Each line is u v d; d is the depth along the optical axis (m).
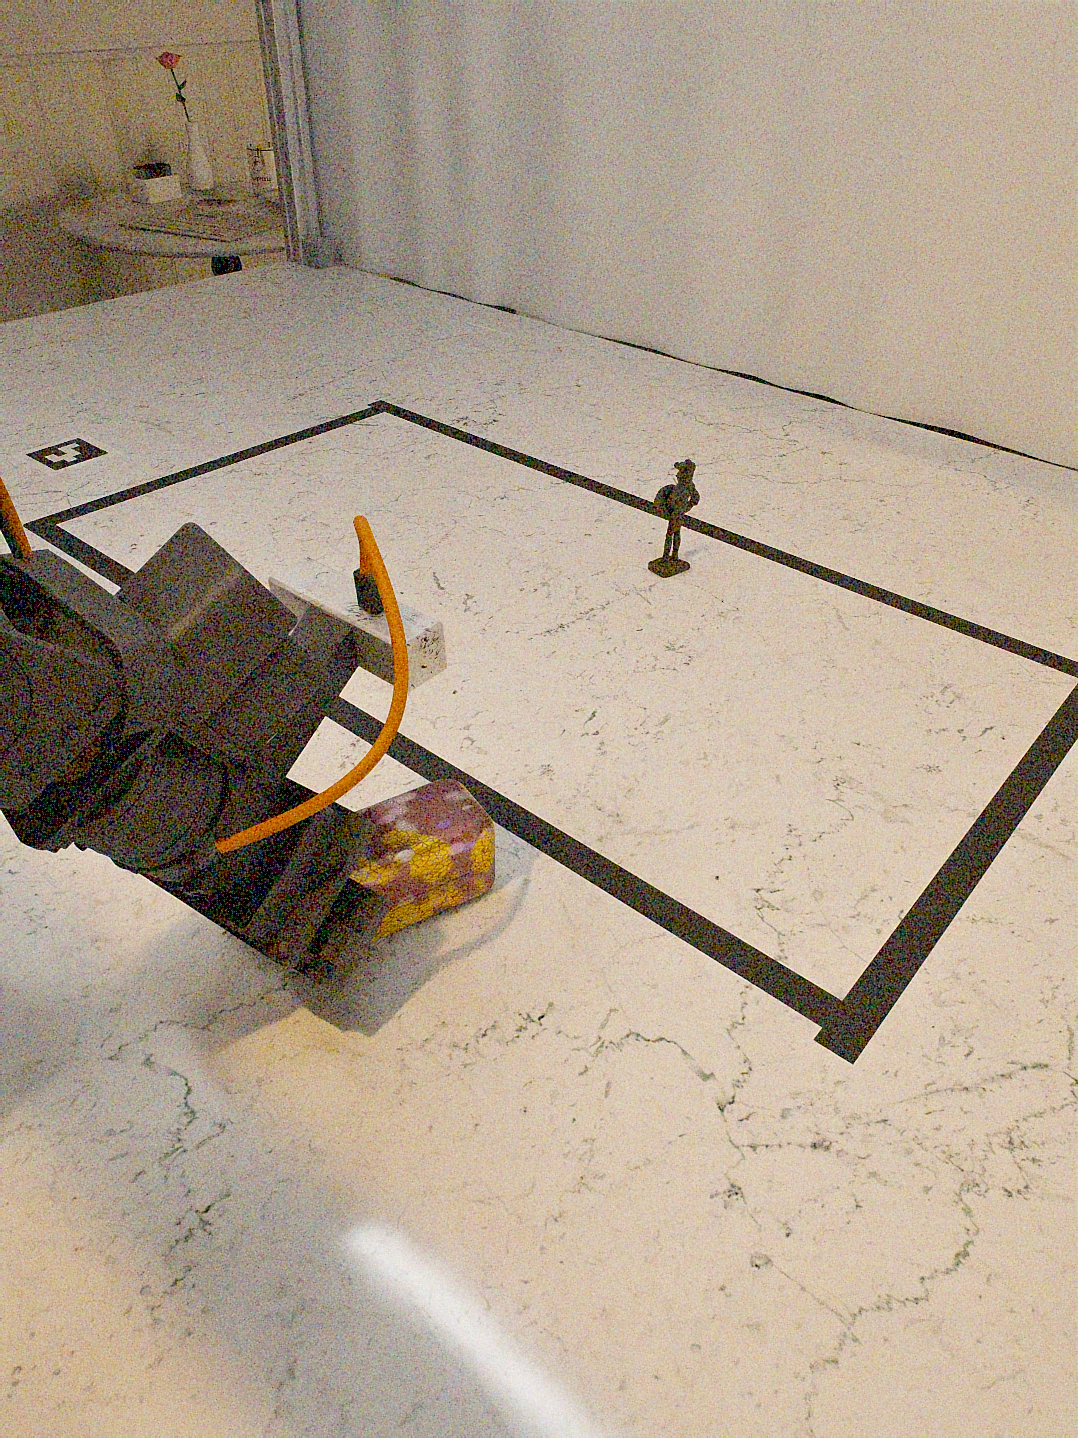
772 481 0.972
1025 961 0.518
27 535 0.862
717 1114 0.448
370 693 0.691
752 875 0.562
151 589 0.365
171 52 2.413
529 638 0.748
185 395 1.125
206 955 0.513
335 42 1.391
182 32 2.410
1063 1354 0.374
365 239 1.521
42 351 1.234
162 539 0.860
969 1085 0.461
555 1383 0.364
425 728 0.662
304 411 1.094
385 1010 0.488
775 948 0.522
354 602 0.442
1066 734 0.667
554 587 0.807
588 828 0.590
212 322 1.335
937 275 1.014
